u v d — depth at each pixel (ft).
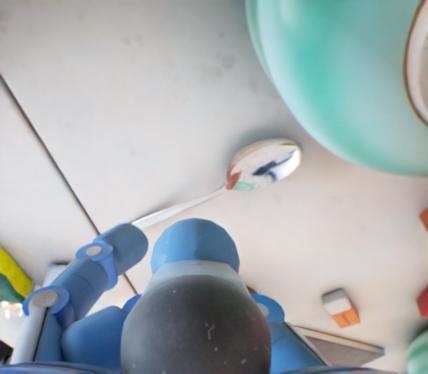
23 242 0.810
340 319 0.909
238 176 0.545
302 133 0.464
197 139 0.509
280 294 0.898
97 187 0.629
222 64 0.388
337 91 0.213
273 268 0.797
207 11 0.323
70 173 0.601
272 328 0.277
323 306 0.928
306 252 0.725
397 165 0.263
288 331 0.275
